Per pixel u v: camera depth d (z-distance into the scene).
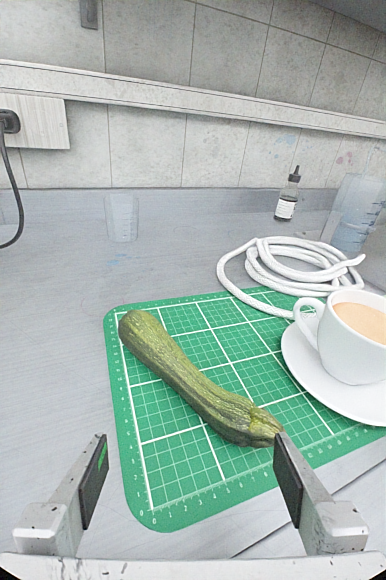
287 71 0.527
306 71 0.542
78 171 0.481
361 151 0.727
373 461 0.196
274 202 0.691
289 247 0.520
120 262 0.402
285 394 0.234
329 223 0.502
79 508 0.105
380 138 0.700
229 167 0.597
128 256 0.420
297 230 0.608
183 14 0.413
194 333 0.287
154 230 0.518
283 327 0.311
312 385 0.230
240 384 0.238
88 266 0.383
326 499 0.098
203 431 0.199
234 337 0.289
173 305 0.324
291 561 0.076
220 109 0.495
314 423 0.214
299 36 0.498
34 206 0.473
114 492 0.164
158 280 0.372
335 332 0.215
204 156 0.560
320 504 0.093
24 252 0.396
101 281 0.355
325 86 0.577
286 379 0.248
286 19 0.473
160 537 0.148
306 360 0.260
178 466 0.177
